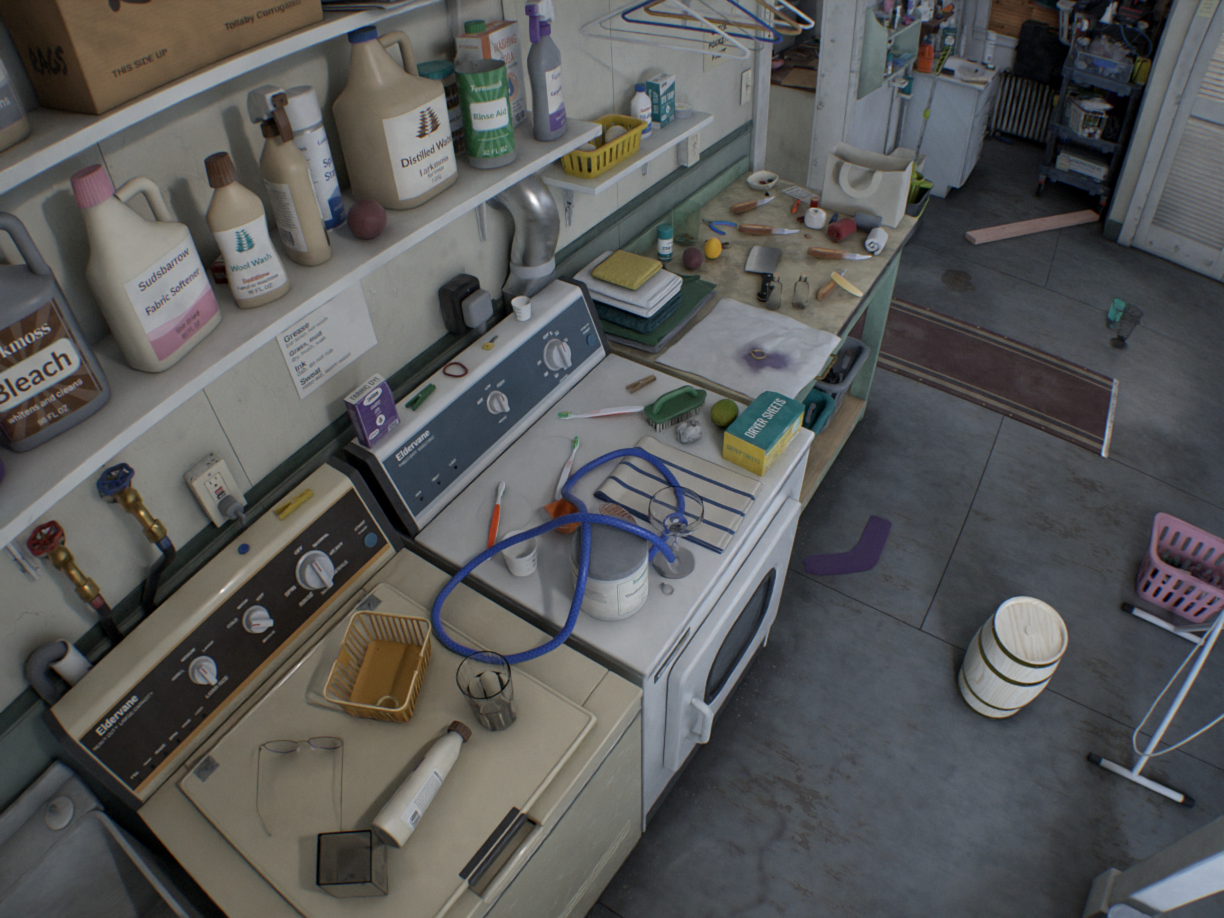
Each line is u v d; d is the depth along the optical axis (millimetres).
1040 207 4291
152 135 899
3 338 702
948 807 1841
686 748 1640
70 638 1072
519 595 1331
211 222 877
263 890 963
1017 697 1871
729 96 2270
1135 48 3618
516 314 1609
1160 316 3425
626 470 1515
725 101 2261
